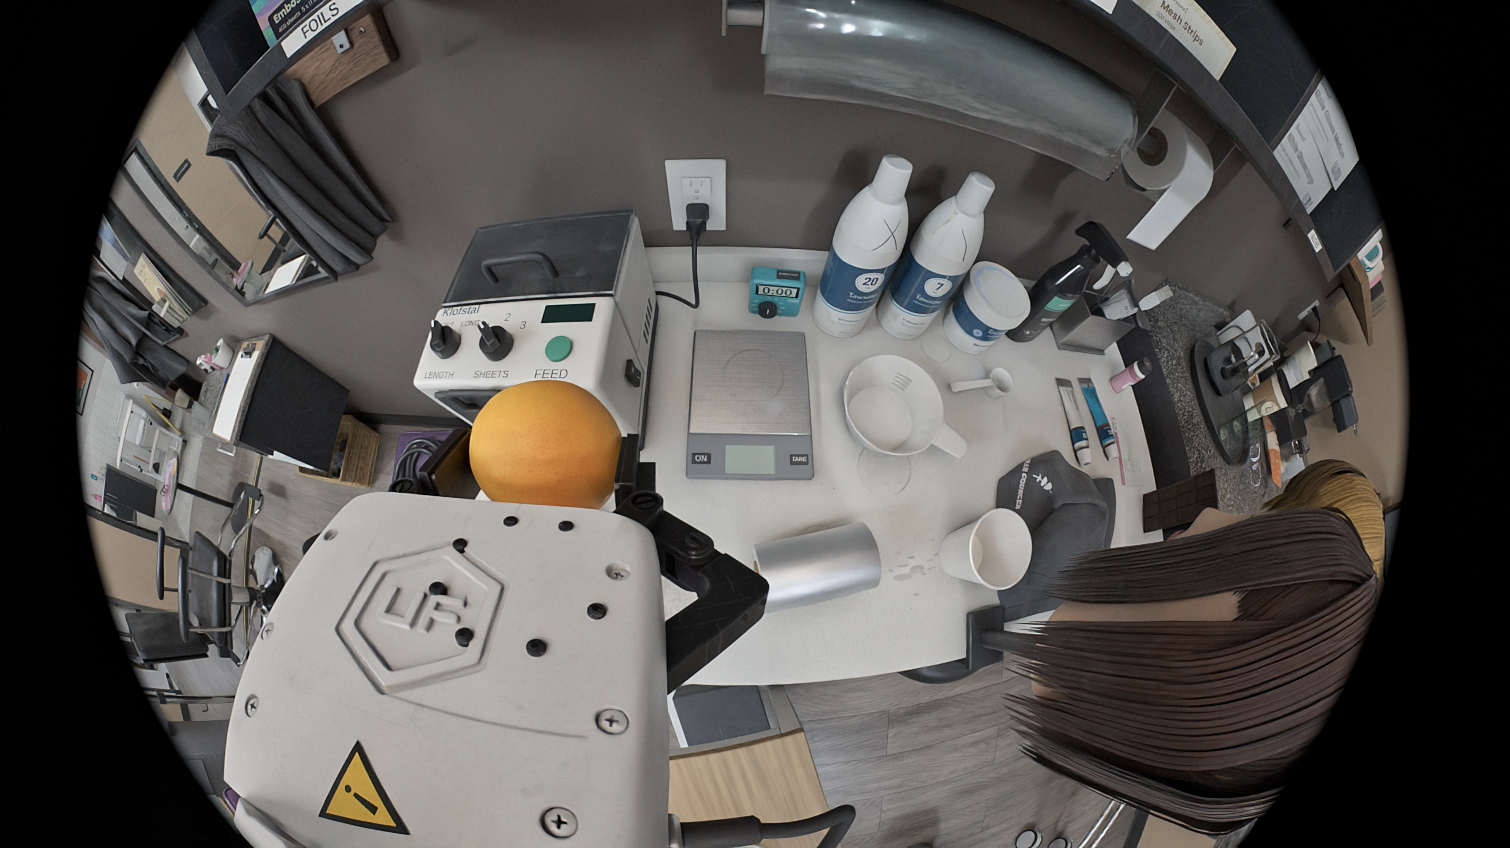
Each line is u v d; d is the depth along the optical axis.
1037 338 0.576
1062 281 0.429
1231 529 0.100
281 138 0.161
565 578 0.073
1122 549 0.194
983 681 0.998
